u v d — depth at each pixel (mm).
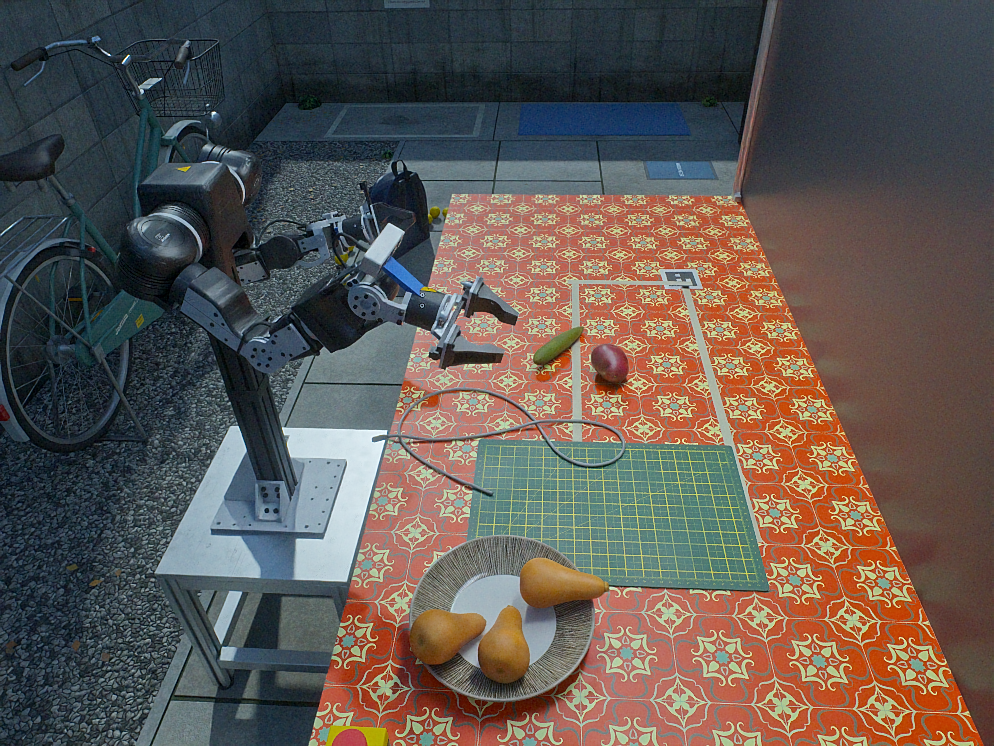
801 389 1403
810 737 889
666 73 4954
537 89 5068
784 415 1346
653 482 1219
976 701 892
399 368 2767
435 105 5105
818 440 1293
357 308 975
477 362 949
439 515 1176
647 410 1365
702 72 4940
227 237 1203
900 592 1046
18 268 2045
